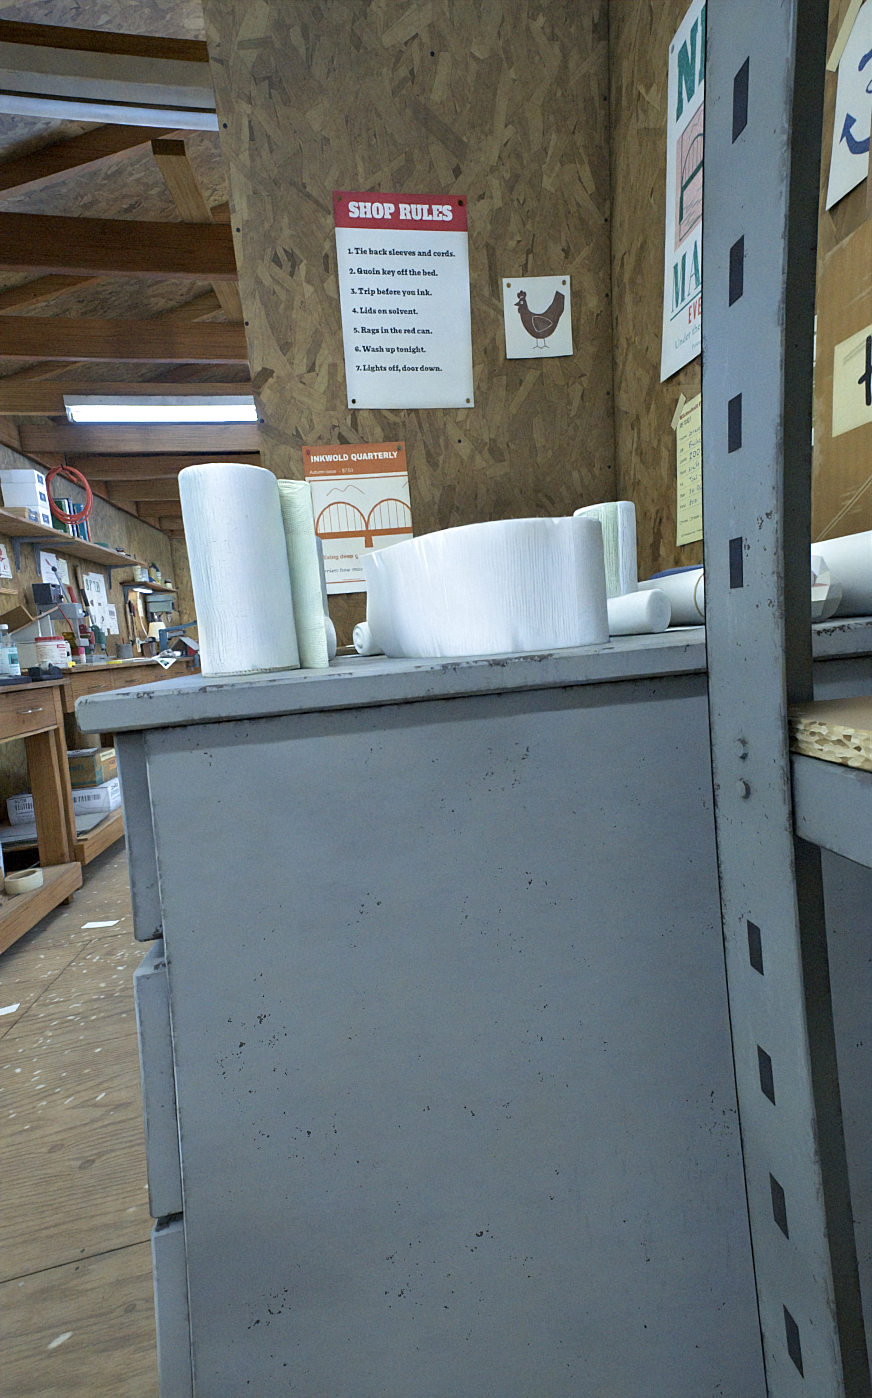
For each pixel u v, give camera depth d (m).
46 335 2.673
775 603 0.176
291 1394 0.276
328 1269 0.274
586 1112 0.285
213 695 0.247
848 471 0.460
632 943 0.282
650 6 1.134
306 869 0.260
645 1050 0.286
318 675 0.253
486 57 1.257
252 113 1.210
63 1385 0.927
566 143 1.287
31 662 3.238
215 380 4.879
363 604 1.299
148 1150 0.269
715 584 0.203
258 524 0.318
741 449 0.186
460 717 0.264
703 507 0.206
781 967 0.190
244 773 0.254
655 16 1.119
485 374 1.297
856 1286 0.232
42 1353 0.969
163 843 0.252
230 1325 0.270
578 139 1.289
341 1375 0.278
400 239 1.256
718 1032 0.290
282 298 1.237
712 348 0.197
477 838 0.269
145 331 2.717
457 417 1.296
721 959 0.288
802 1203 0.196
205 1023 0.260
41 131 2.605
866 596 0.326
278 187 1.224
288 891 0.260
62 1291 1.048
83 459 4.403
